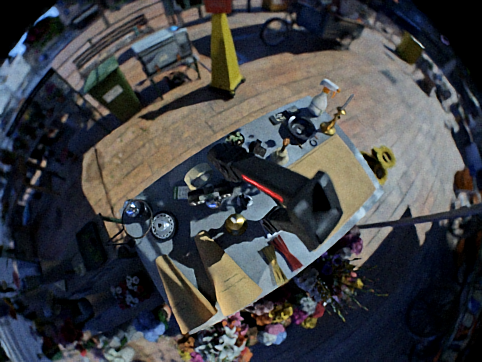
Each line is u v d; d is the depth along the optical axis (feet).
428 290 3.456
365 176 2.106
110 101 4.452
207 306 1.766
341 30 4.549
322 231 0.819
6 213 3.076
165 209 2.267
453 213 0.863
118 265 4.626
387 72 5.979
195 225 2.211
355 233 2.943
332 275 2.516
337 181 2.123
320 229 0.820
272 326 3.367
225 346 2.199
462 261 3.007
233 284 1.671
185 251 2.170
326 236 0.838
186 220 2.227
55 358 2.447
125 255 2.846
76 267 2.323
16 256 3.907
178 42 3.819
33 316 3.150
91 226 2.580
